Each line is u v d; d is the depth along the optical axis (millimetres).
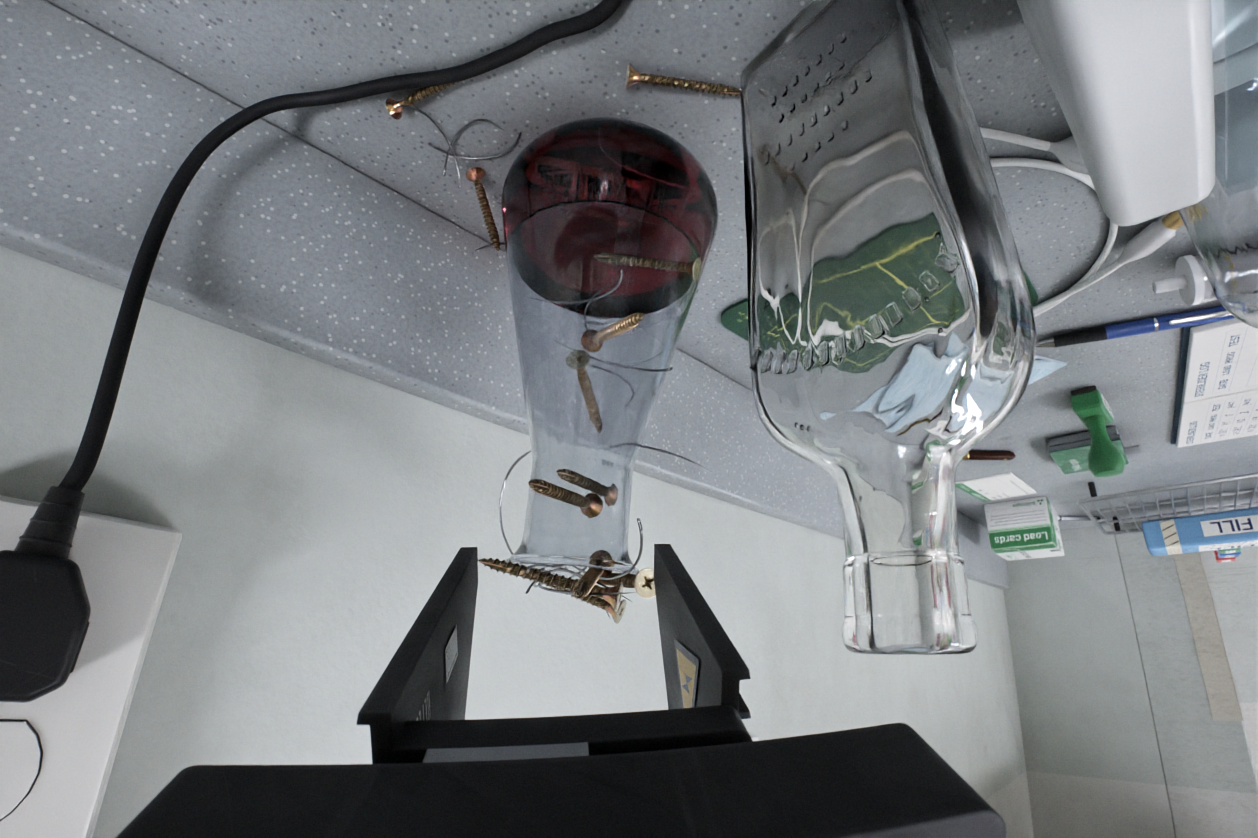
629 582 189
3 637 130
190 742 187
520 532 317
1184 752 783
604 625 342
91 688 155
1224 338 356
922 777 64
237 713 200
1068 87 119
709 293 366
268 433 235
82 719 151
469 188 287
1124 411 495
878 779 64
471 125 249
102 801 165
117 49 204
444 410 301
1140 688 850
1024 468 663
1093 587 946
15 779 136
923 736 635
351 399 266
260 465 229
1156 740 812
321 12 199
